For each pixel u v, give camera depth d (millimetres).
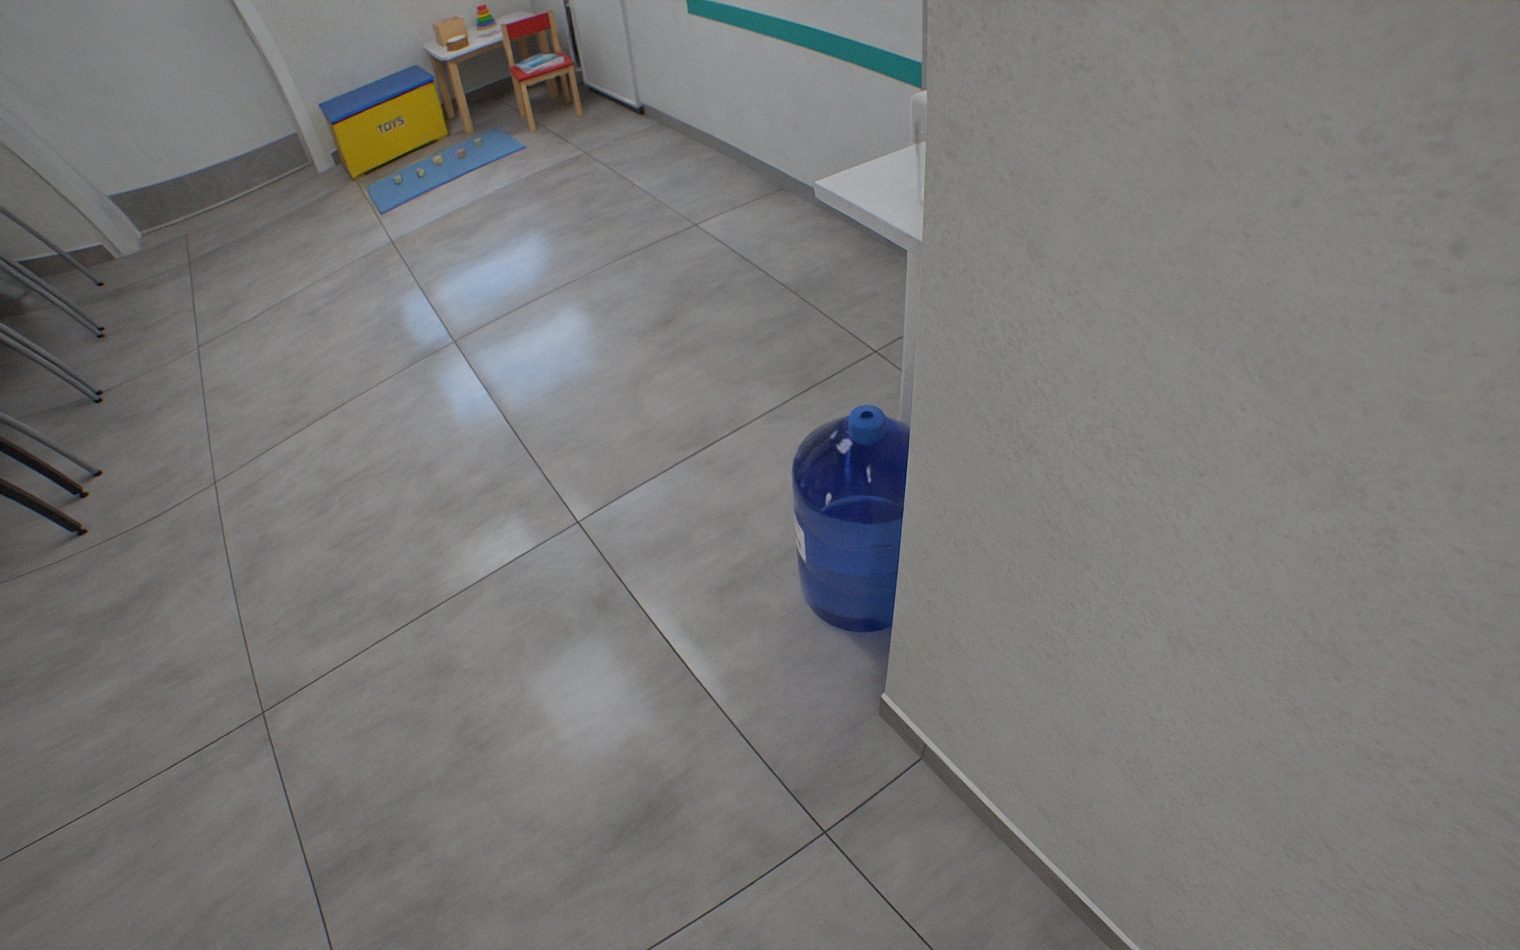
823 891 1264
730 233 2663
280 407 2257
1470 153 321
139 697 1559
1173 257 500
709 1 2535
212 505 1982
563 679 1584
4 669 1641
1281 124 378
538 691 1566
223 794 1393
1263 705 613
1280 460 496
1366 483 438
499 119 3678
